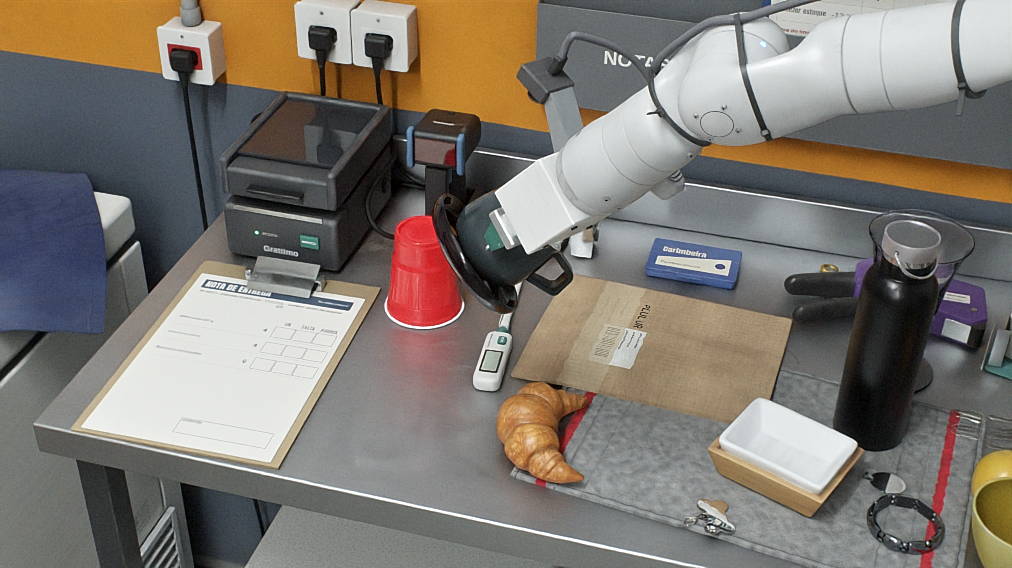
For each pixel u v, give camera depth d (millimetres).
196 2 1715
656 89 1009
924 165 1577
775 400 1403
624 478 1297
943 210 1603
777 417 1316
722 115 930
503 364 1429
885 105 895
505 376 1436
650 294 1565
